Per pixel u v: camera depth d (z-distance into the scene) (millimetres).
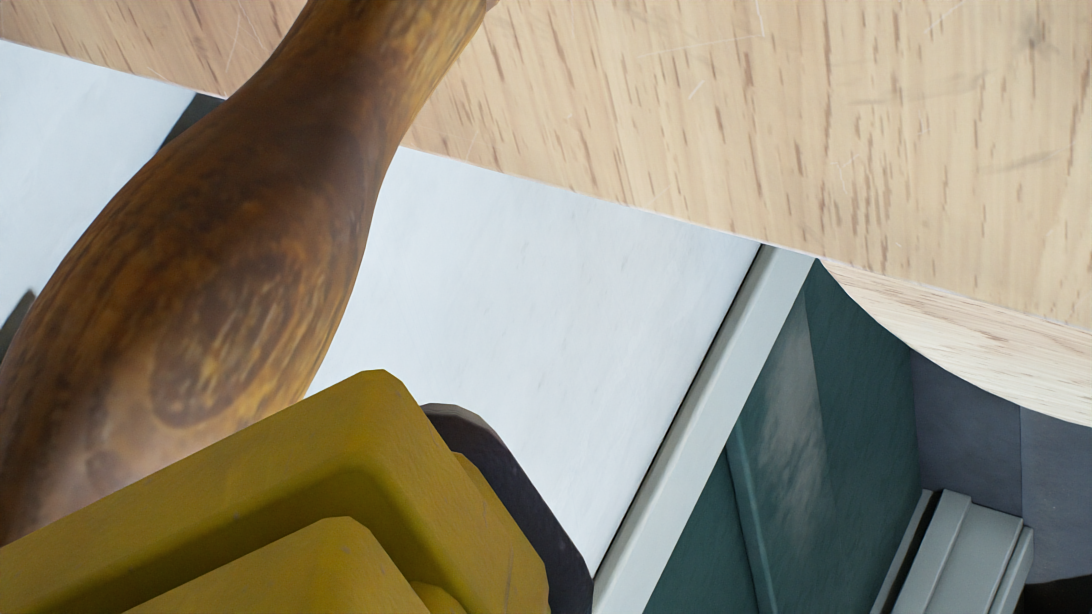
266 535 92
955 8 327
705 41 359
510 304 984
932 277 382
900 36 337
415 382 921
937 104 346
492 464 102
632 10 361
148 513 96
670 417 1204
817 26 344
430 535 92
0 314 662
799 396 1693
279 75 223
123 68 446
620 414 1137
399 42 227
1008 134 344
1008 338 1139
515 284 984
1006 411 2048
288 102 220
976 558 2163
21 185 656
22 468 200
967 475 2164
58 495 199
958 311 1140
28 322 208
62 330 204
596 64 376
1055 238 359
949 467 2167
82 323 204
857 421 1925
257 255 209
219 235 208
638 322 1127
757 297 1246
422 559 92
